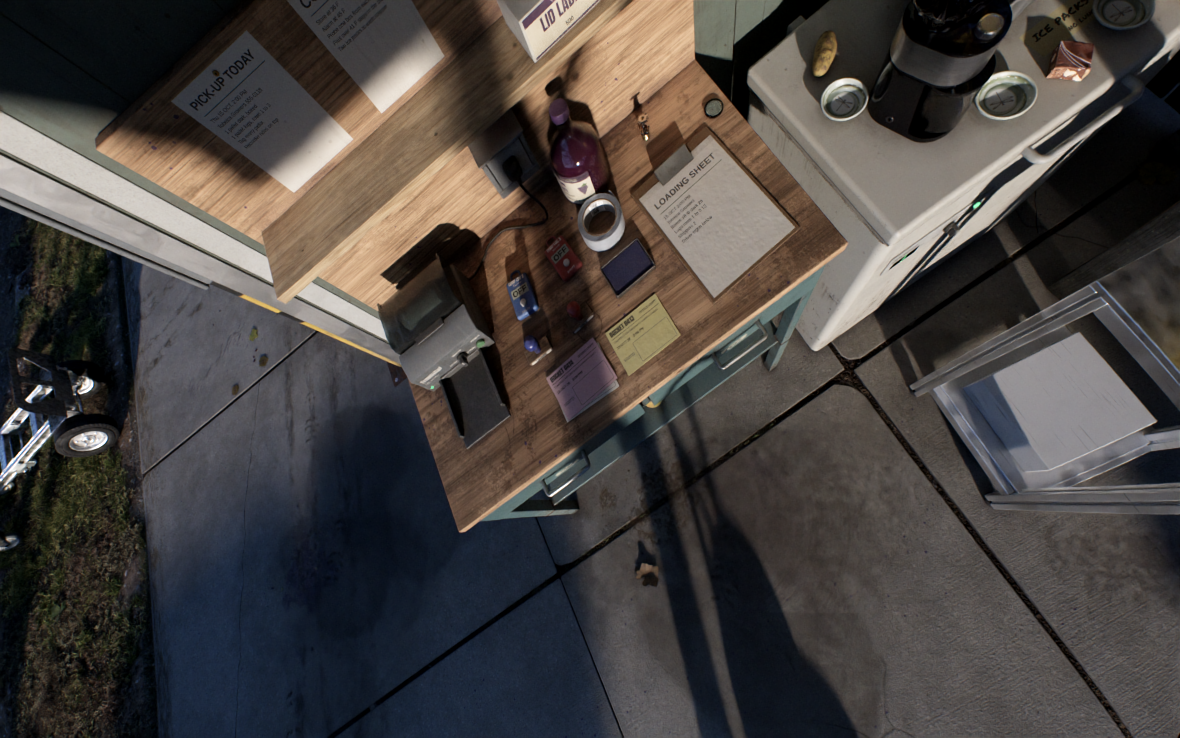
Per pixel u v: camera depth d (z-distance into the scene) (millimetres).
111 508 2694
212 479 2518
